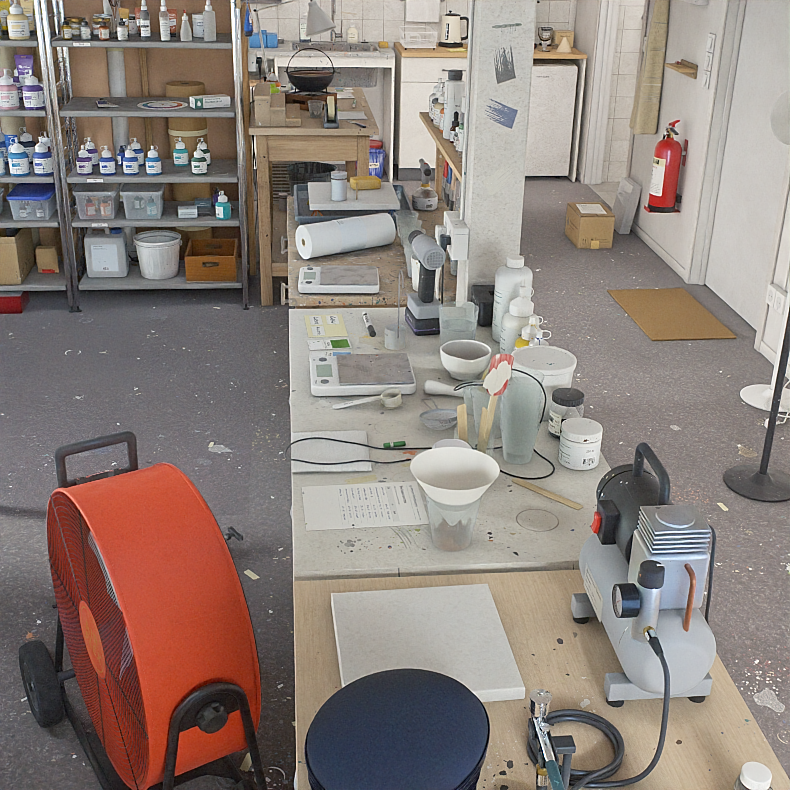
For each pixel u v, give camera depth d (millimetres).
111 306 5238
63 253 5030
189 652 2005
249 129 4891
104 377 4468
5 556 3252
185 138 5278
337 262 3212
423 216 3703
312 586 1645
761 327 4859
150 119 5470
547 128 7651
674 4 5889
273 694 2717
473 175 2668
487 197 2696
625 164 7808
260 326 5044
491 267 2775
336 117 4917
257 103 4895
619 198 6683
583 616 1568
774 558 3342
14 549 3287
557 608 1608
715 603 3118
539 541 1776
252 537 3381
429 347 2538
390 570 1698
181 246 5528
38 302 5265
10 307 5102
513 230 2740
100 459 3821
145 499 2133
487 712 1398
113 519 2072
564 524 1827
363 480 1948
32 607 3023
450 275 3125
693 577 1307
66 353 4691
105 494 2145
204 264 5246
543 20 7881
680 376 4623
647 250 6309
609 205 7236
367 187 3721
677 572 1331
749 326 5198
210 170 5083
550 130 7660
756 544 3413
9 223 4947
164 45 4692
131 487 2172
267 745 2553
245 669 2069
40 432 4001
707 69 5426
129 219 5041
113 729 2240
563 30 7807
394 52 7301
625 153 7773
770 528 3504
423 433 2127
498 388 1896
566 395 2089
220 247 5814
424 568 1704
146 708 1968
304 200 3852
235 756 2518
